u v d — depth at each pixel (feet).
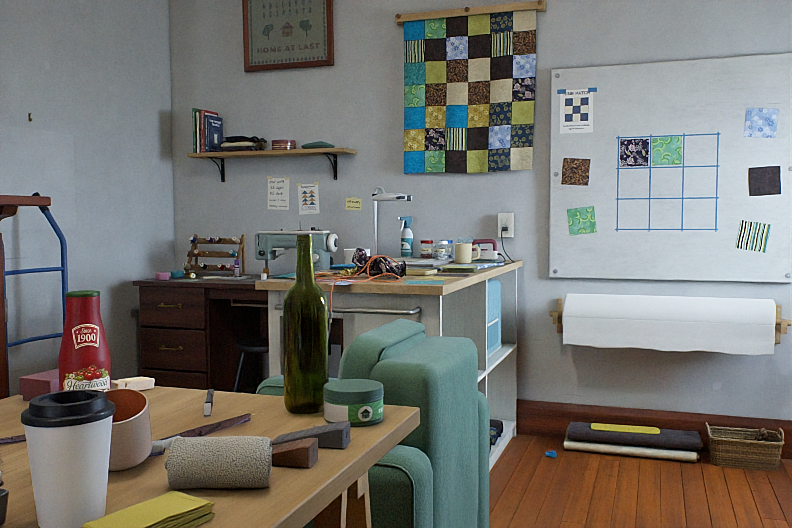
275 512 2.753
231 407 4.281
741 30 10.776
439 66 12.129
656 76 11.083
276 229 13.387
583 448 11.138
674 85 11.011
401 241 12.077
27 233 10.815
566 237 11.646
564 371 11.885
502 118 11.834
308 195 13.138
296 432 3.641
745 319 10.251
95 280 12.132
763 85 10.635
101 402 2.663
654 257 11.245
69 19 11.521
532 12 11.602
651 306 10.691
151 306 12.168
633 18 11.235
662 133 11.103
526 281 11.993
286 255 13.354
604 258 11.480
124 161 12.743
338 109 12.860
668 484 9.845
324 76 12.907
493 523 8.607
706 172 10.942
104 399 2.688
